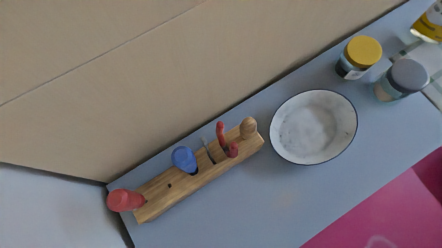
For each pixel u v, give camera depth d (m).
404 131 0.597
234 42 0.384
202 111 0.551
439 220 1.362
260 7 0.347
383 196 1.399
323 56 0.657
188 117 0.535
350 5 0.524
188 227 0.543
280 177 0.570
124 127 0.414
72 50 0.236
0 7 0.177
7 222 0.301
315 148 0.584
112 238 0.512
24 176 0.374
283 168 0.576
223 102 0.579
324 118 0.604
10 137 0.288
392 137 0.593
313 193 0.559
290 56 0.575
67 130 0.335
